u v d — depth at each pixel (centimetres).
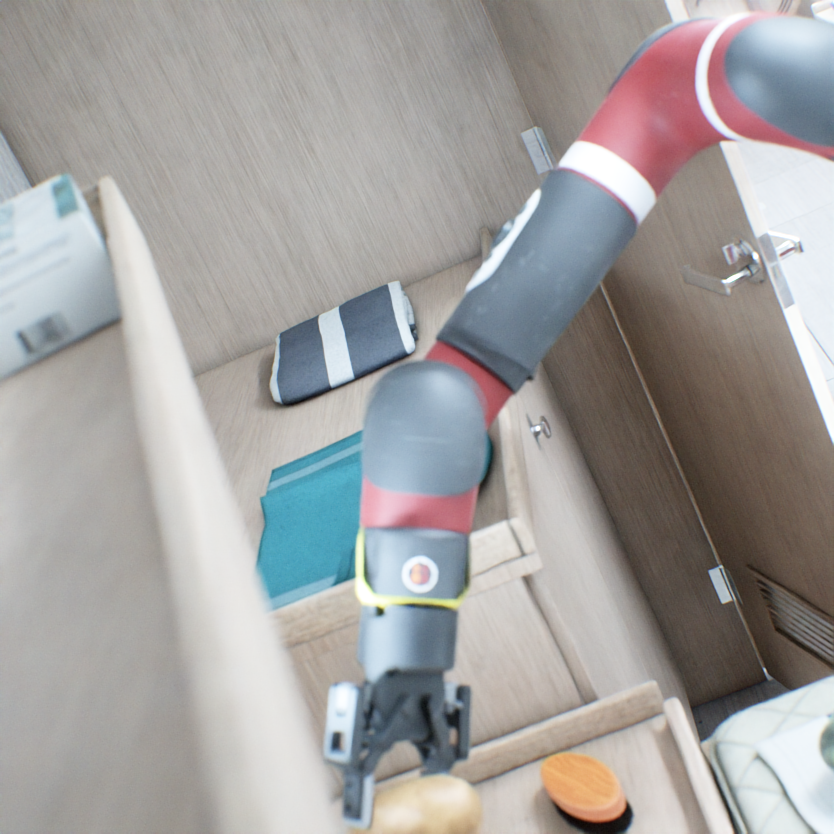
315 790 37.8
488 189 235.6
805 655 241.9
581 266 129.8
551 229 129.5
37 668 51.9
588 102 207.5
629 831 134.1
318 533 167.0
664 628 264.8
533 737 148.3
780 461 211.1
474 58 228.1
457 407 114.4
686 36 127.3
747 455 221.6
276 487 184.6
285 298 242.2
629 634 205.7
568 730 148.0
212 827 38.2
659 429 250.7
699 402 228.6
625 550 257.3
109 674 49.0
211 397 232.4
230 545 50.4
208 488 53.8
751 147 559.0
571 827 138.0
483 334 129.0
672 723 139.8
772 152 542.7
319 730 149.9
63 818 41.8
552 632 147.1
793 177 508.1
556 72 212.5
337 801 151.5
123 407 76.7
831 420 190.7
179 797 40.2
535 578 144.9
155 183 235.2
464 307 130.7
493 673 147.4
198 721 43.5
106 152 233.3
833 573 214.5
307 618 145.1
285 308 242.8
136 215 237.1
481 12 225.5
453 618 114.4
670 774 138.8
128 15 225.6
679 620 264.2
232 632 37.6
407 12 225.5
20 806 43.5
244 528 179.0
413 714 114.5
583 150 131.8
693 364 222.6
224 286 241.4
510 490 147.2
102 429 74.8
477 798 112.5
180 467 49.9
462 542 111.7
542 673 147.4
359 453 183.2
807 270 430.0
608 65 194.9
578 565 179.2
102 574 57.2
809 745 131.3
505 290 129.2
